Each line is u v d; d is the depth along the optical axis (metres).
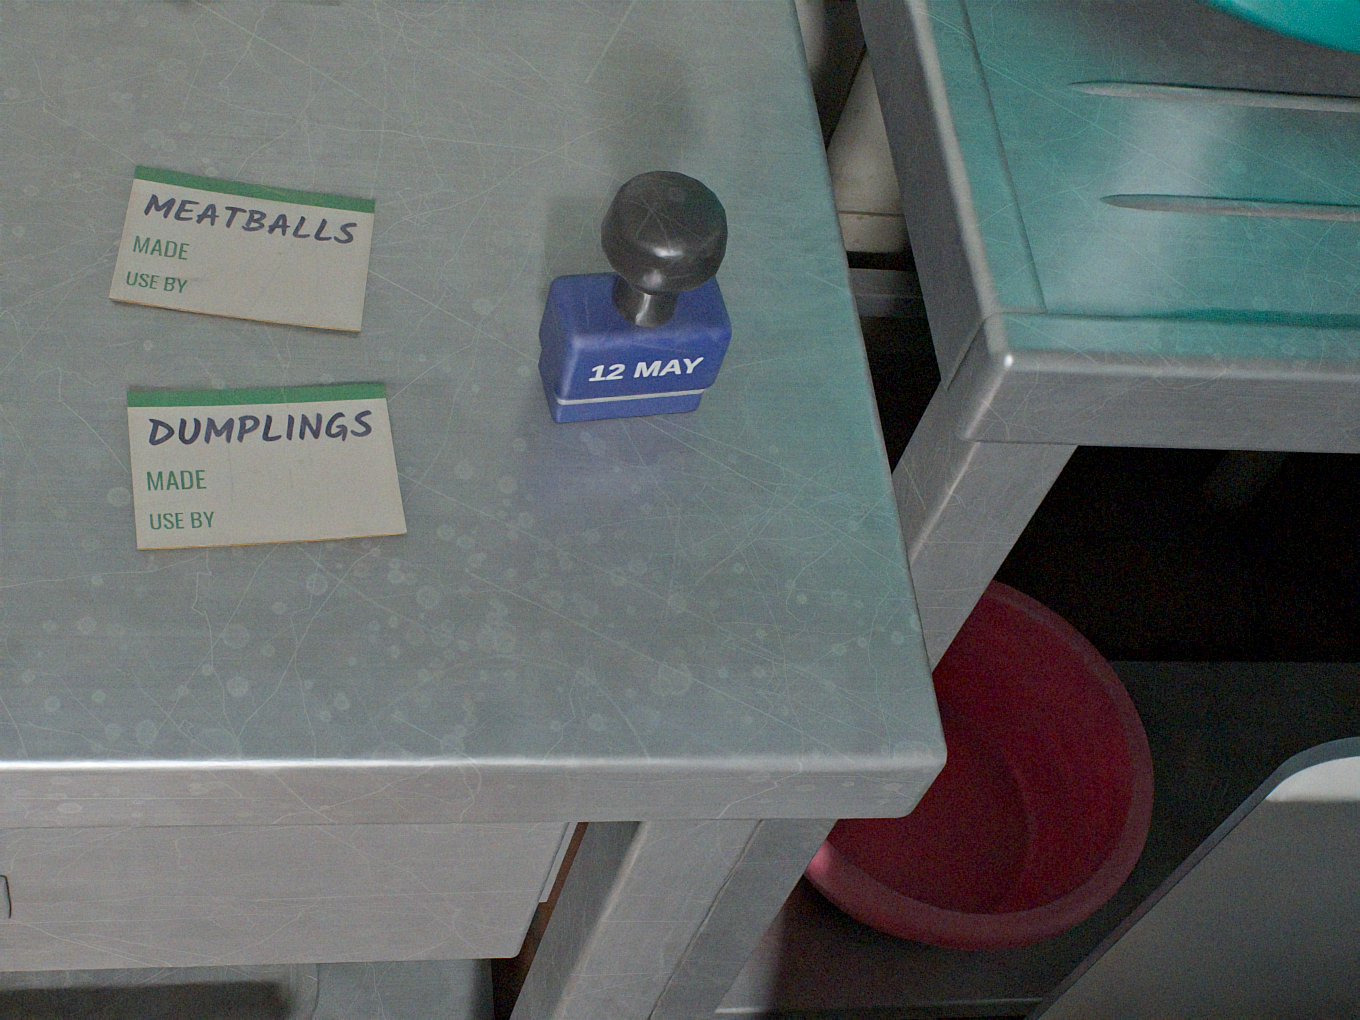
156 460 0.541
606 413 0.574
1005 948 1.107
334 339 0.575
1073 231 0.637
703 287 0.559
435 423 0.566
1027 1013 1.205
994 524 0.710
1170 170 0.661
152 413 0.548
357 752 0.507
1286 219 0.659
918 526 0.715
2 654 0.503
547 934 0.772
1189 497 1.658
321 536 0.537
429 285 0.592
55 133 0.597
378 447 0.556
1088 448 1.666
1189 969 0.631
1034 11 0.691
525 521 0.554
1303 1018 0.683
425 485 0.554
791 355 0.604
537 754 0.517
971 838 1.232
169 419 0.548
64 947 0.615
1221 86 0.688
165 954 0.628
